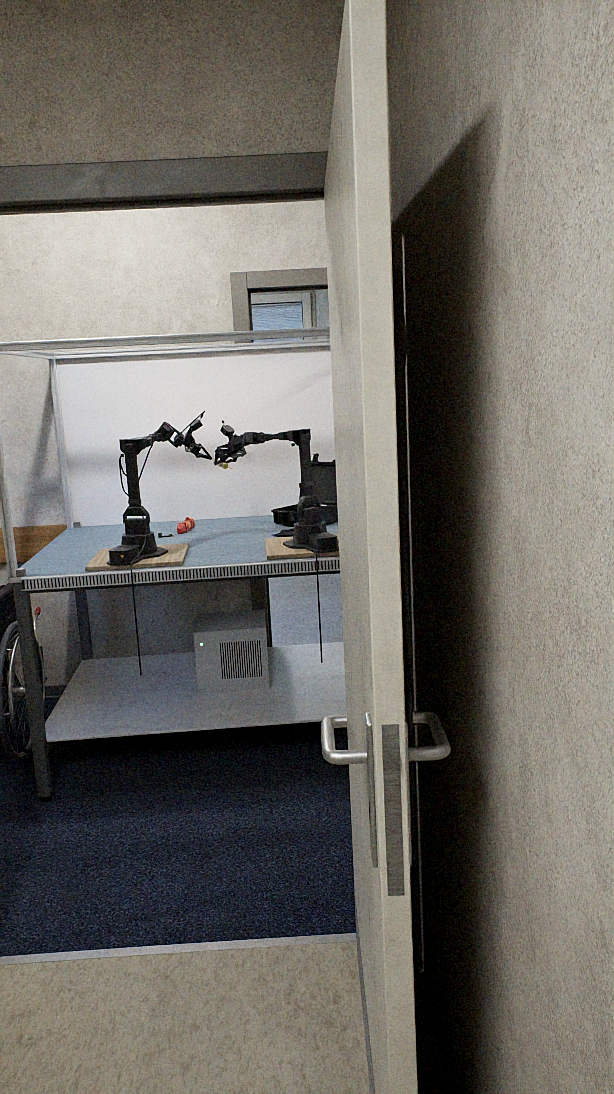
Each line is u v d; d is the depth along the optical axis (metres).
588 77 0.759
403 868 1.140
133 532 3.331
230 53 1.935
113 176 1.969
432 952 2.033
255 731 3.894
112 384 4.097
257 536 3.709
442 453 1.535
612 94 0.709
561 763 0.939
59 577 3.136
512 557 1.093
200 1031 2.133
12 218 4.016
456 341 1.364
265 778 3.434
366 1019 1.902
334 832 3.005
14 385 4.164
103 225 4.029
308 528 3.318
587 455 0.804
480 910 1.433
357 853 1.954
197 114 1.957
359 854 1.836
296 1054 2.046
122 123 1.958
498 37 1.039
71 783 3.487
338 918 2.535
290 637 5.267
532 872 1.088
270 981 2.291
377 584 1.064
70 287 4.080
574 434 0.837
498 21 1.036
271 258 4.073
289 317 7.426
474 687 1.372
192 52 1.933
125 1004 2.240
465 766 1.486
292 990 2.254
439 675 1.700
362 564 1.180
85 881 2.796
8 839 3.085
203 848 2.949
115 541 3.770
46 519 4.296
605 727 0.798
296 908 2.593
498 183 1.068
